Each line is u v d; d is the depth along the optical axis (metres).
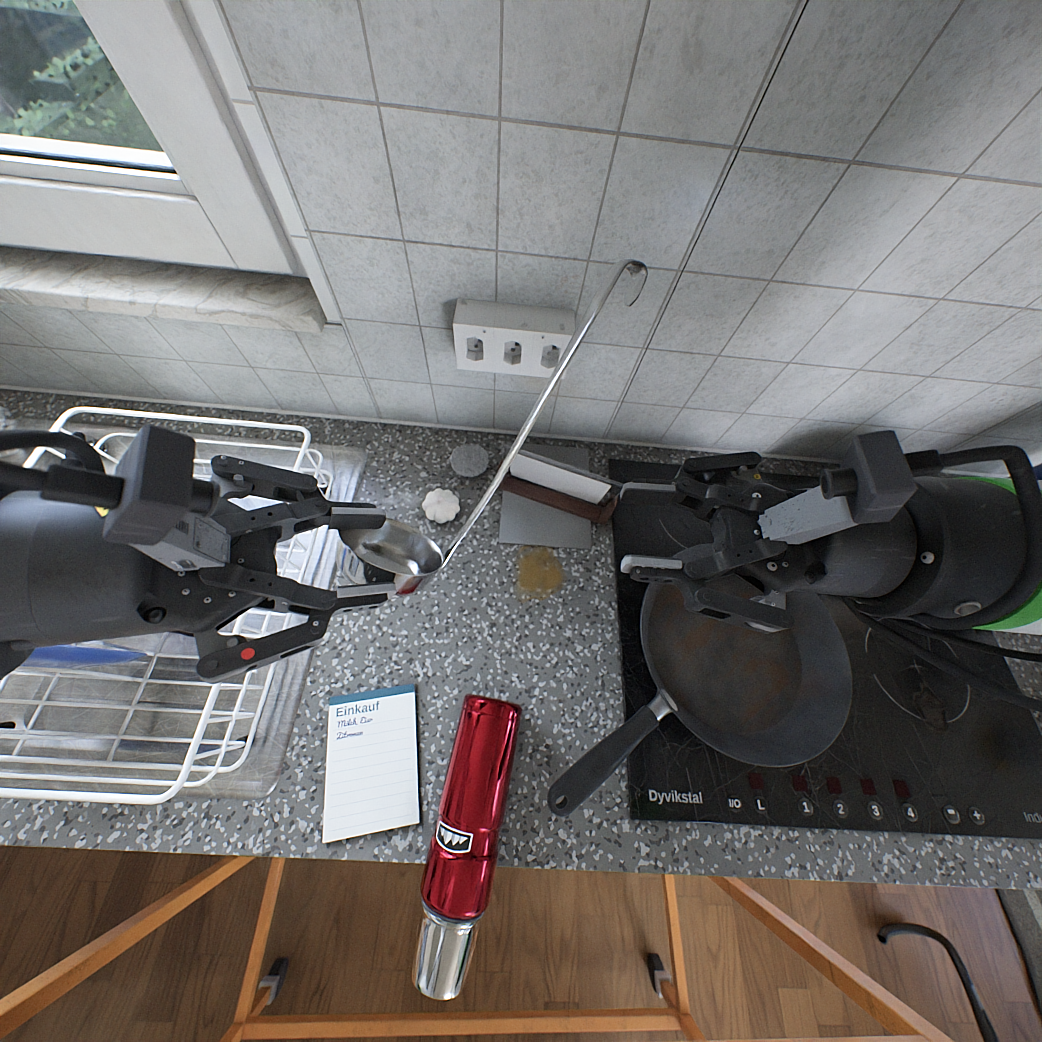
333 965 0.997
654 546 0.583
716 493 0.265
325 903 1.048
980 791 0.469
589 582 0.556
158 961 0.978
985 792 0.469
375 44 0.270
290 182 0.348
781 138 0.303
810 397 0.552
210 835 0.404
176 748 0.435
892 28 0.251
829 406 0.566
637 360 0.509
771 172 0.322
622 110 0.294
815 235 0.363
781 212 0.348
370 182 0.345
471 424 0.652
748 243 0.373
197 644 0.189
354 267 0.416
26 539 0.152
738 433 0.634
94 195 0.398
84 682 0.460
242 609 0.213
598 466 0.647
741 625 0.249
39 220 0.423
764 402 0.566
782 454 0.679
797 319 0.443
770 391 0.546
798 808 0.447
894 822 0.448
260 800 0.420
